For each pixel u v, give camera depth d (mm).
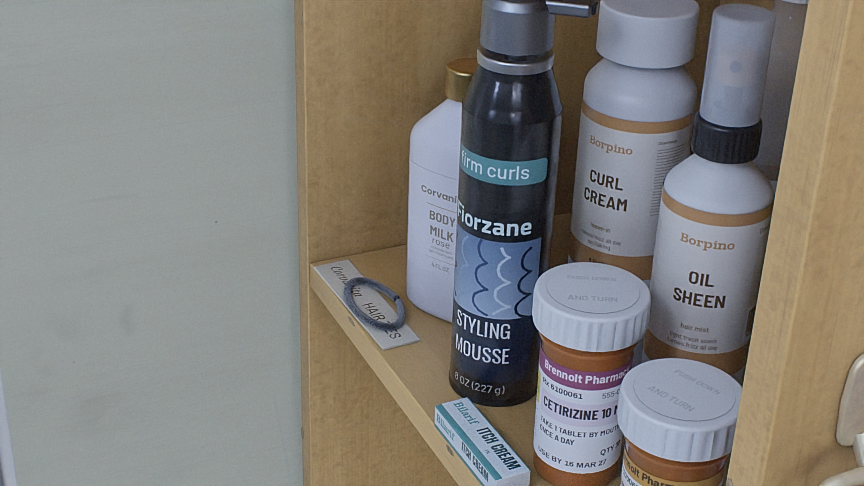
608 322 562
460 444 626
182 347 821
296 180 802
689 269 589
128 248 775
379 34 741
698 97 858
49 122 721
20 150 721
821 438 411
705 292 591
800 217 369
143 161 755
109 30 712
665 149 635
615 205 649
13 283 755
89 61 715
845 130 355
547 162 610
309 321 808
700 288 590
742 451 414
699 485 536
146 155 754
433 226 711
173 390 833
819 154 357
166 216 776
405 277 777
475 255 631
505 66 588
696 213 576
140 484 854
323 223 781
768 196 581
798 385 395
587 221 663
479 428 630
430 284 729
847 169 362
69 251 760
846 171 363
